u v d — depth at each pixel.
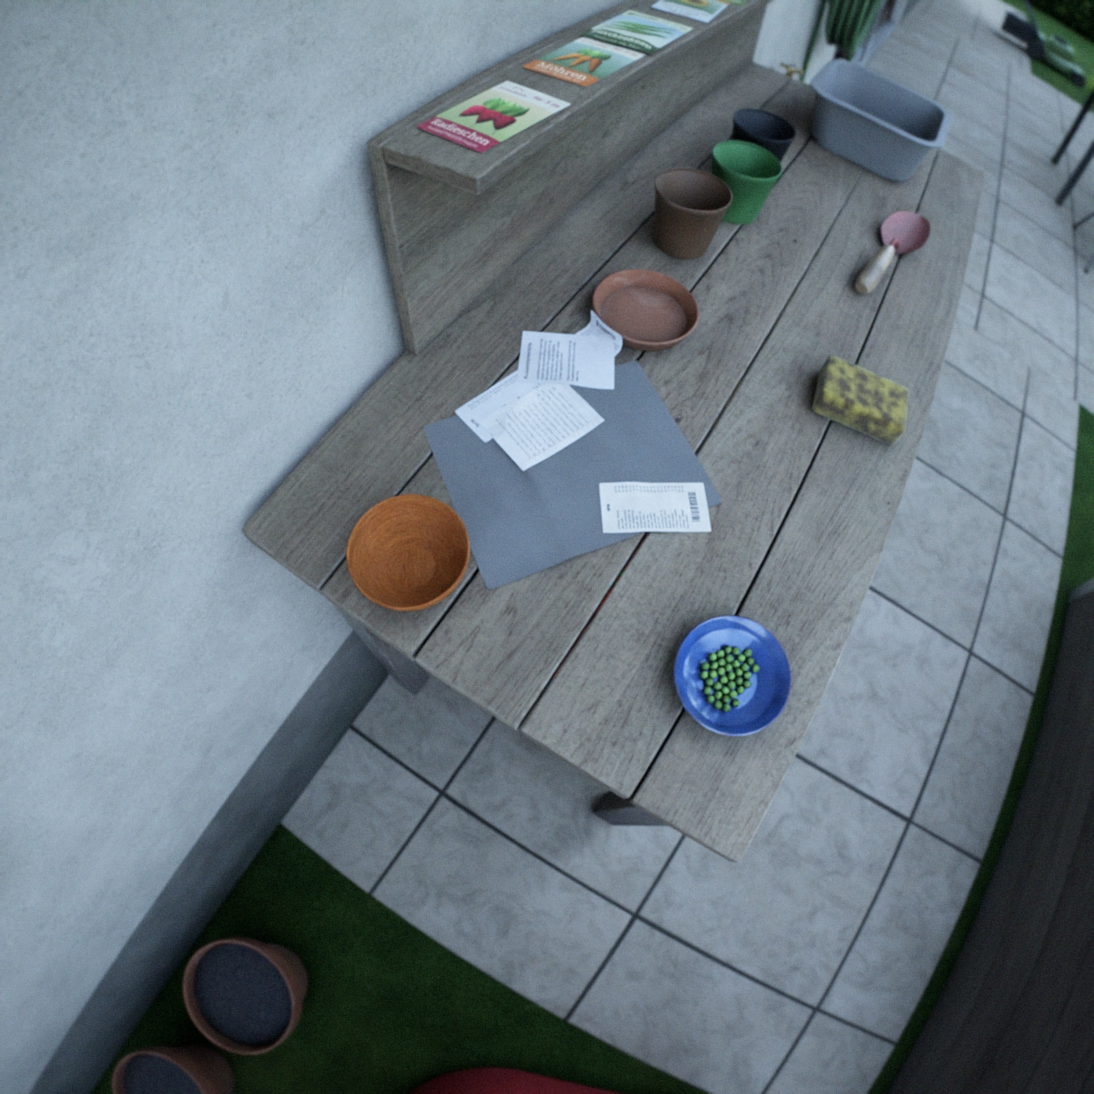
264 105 0.409
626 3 0.685
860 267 0.892
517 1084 0.998
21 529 0.415
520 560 0.663
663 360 0.783
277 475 0.712
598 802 1.359
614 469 0.710
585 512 0.688
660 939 1.232
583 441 0.726
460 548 0.632
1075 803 1.119
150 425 0.499
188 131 0.367
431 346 0.780
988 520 1.701
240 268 0.495
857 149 1.001
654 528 0.680
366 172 0.558
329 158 0.506
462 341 0.785
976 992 1.033
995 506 1.726
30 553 0.434
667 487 0.704
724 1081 1.084
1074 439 1.867
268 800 1.183
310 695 1.122
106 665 0.585
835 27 1.565
